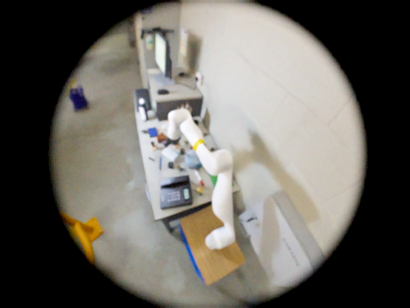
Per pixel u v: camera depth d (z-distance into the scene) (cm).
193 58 128.3
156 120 130.2
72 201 150.8
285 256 58.6
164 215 82.5
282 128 59.0
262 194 81.0
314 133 46.6
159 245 145.1
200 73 119.1
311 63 40.7
